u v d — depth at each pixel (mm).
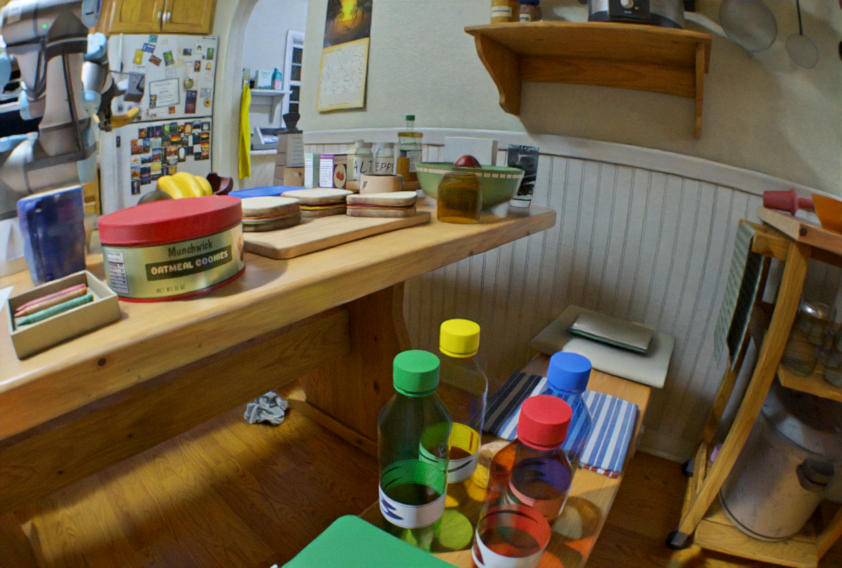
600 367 830
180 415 698
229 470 1035
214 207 356
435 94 1341
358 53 1468
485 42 940
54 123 351
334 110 1627
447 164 971
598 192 1119
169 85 1900
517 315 1379
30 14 240
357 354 1098
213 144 2306
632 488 1039
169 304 314
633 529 885
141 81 644
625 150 1024
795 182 756
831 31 525
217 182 965
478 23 1170
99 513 724
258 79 2984
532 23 809
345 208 660
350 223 588
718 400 947
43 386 184
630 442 610
